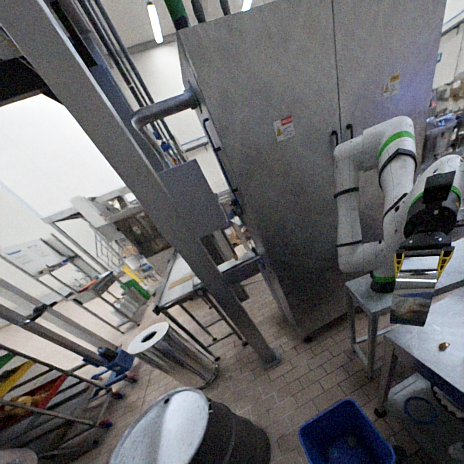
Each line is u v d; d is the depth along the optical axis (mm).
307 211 1069
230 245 3108
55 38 525
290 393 1521
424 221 369
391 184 577
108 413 2008
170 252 2932
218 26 602
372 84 852
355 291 1024
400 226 509
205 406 796
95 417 2025
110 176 4833
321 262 1321
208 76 652
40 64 538
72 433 1956
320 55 733
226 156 810
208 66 640
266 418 1430
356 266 878
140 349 1377
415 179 1239
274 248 1118
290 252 1176
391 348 647
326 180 1013
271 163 870
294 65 720
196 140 6697
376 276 911
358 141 662
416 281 321
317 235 1184
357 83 828
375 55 799
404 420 929
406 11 759
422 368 540
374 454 993
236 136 769
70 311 5987
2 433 1612
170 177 1176
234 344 2203
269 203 965
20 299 2170
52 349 3965
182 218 879
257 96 727
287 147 859
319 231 1174
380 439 744
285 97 761
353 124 913
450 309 627
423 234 377
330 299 1586
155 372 2279
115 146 677
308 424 852
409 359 584
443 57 6034
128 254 5466
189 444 715
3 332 6828
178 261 2311
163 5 4450
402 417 940
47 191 4563
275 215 1011
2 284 2062
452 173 295
